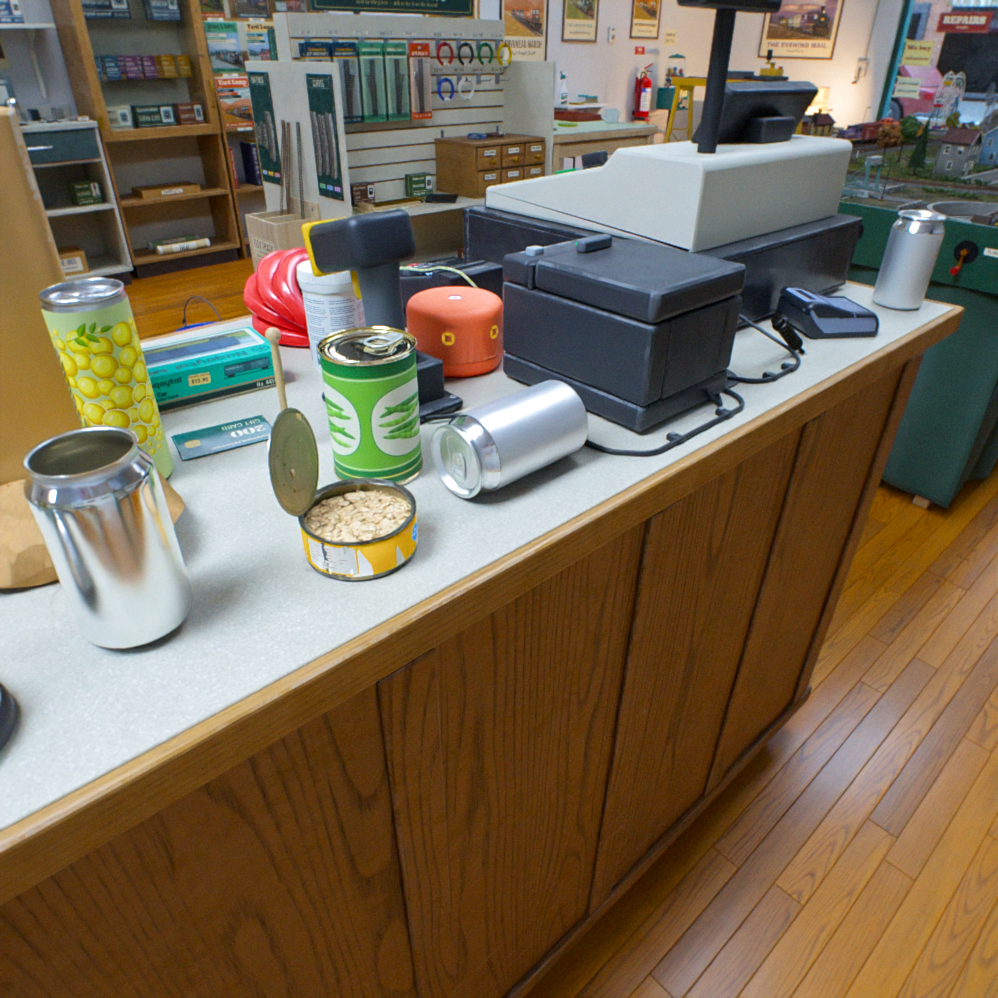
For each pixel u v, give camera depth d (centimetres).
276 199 348.1
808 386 75.6
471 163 344.9
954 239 185.2
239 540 51.3
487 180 350.8
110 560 37.8
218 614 44.6
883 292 98.2
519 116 373.0
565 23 613.9
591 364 66.0
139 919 43.0
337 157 294.0
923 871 123.8
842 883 122.2
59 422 57.9
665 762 100.9
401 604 45.6
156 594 40.4
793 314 88.7
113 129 402.2
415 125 347.9
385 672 44.6
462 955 80.0
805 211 95.0
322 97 286.4
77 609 39.8
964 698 157.6
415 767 55.7
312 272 65.9
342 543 45.5
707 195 78.5
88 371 50.4
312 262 65.3
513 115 375.8
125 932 42.6
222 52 429.4
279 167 332.7
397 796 55.7
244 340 74.6
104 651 41.8
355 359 52.3
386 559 47.2
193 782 37.4
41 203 51.0
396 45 315.8
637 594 70.9
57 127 364.6
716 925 116.3
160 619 41.2
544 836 81.6
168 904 44.2
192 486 57.5
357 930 61.6
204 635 43.0
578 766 79.8
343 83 308.1
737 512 80.7
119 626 40.0
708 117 78.0
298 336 82.7
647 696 85.3
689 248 80.9
